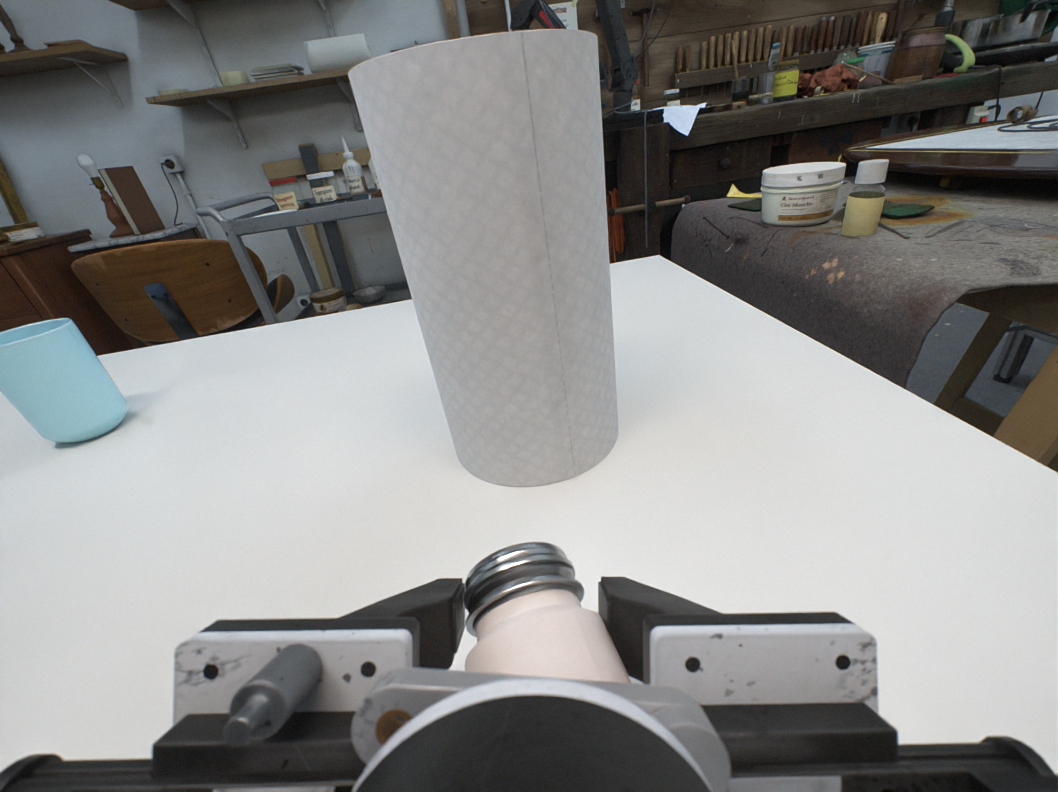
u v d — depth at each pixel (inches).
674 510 10.35
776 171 24.83
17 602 10.59
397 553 10.34
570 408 10.76
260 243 89.93
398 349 20.91
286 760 3.03
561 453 11.26
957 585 8.00
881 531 9.15
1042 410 17.72
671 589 8.66
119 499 13.60
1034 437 17.94
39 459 16.40
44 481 15.05
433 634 5.24
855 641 3.46
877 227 22.94
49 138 77.51
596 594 8.78
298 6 73.69
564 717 2.20
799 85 77.62
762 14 82.20
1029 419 18.11
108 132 78.21
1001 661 6.90
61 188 81.14
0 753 7.69
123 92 75.91
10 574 11.43
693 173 73.43
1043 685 6.57
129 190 74.03
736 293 27.61
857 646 3.46
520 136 7.78
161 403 19.22
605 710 2.34
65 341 15.82
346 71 71.45
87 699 8.31
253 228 48.68
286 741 3.03
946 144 32.75
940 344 70.39
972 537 8.77
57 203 82.14
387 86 7.60
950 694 6.63
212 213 47.56
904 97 70.58
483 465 11.75
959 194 26.54
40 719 8.11
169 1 66.90
